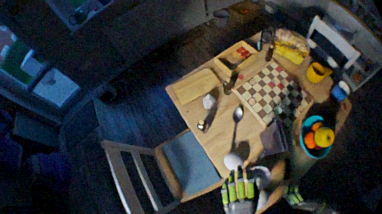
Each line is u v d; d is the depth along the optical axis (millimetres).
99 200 1266
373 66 706
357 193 638
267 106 565
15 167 724
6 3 375
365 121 871
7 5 396
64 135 1743
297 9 1513
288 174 437
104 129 1600
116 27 1259
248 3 1800
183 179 789
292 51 575
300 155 462
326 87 527
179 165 825
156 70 1753
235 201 281
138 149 754
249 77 634
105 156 1462
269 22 1721
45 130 1541
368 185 596
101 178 1367
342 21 768
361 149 796
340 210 224
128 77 1821
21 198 1065
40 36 867
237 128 573
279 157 486
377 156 652
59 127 1839
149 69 1787
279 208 739
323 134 358
